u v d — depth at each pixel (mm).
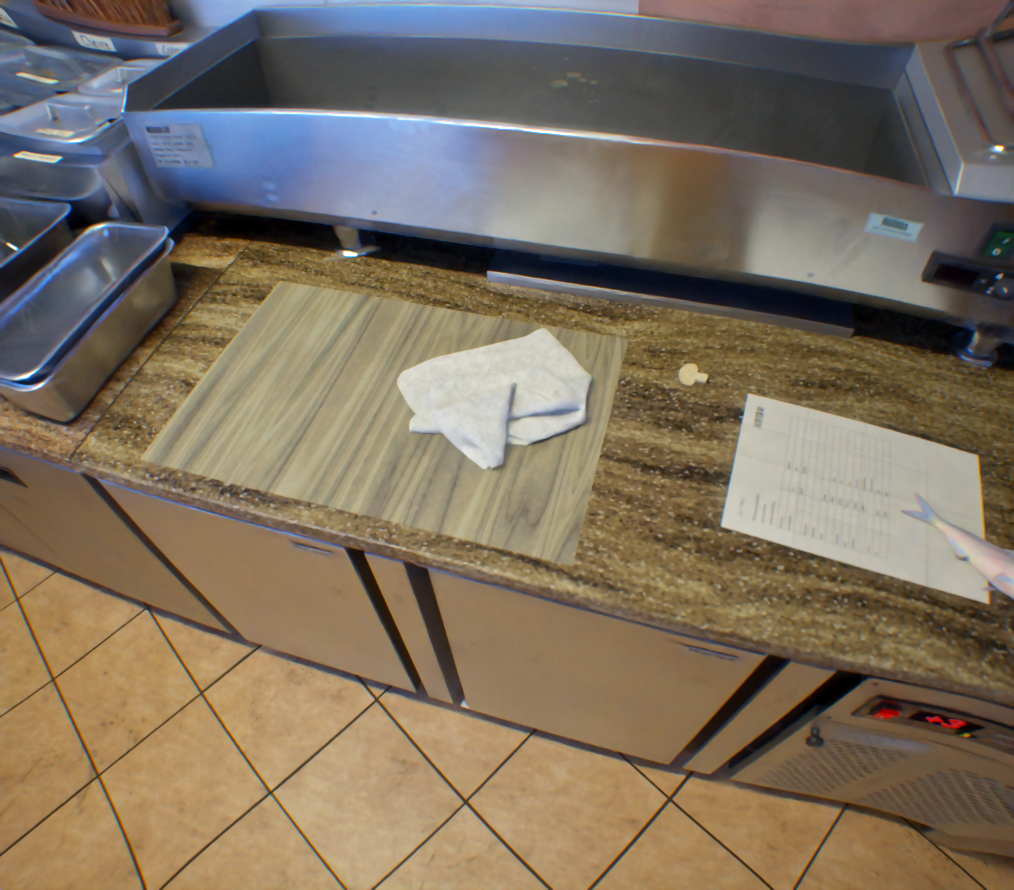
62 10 1086
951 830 1044
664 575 647
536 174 751
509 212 803
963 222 633
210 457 762
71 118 930
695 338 868
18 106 1012
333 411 803
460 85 1037
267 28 1055
